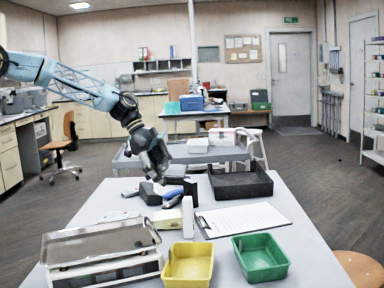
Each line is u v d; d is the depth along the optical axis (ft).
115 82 22.846
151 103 21.265
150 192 4.548
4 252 8.235
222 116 12.318
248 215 4.043
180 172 5.370
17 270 7.409
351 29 16.571
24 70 2.939
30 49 18.198
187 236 3.572
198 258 3.164
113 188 5.283
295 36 22.294
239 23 21.899
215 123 21.842
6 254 8.136
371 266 4.218
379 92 12.290
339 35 18.254
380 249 7.499
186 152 6.642
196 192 4.365
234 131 6.890
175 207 4.445
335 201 10.606
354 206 10.085
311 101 23.272
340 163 14.613
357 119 16.923
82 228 3.180
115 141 22.049
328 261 2.946
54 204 11.631
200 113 12.140
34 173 15.519
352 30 16.466
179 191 4.570
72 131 14.063
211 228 3.770
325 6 19.829
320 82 21.099
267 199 4.527
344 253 4.630
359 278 4.005
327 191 11.511
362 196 10.791
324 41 20.431
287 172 13.889
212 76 22.746
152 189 4.664
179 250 3.193
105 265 2.699
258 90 22.754
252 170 5.685
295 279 2.735
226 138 6.898
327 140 19.132
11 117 13.826
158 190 5.108
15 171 13.008
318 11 21.189
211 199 4.653
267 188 4.585
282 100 23.338
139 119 3.682
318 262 2.950
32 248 8.499
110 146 20.653
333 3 18.240
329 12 19.311
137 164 5.948
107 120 21.530
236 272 2.919
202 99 12.758
